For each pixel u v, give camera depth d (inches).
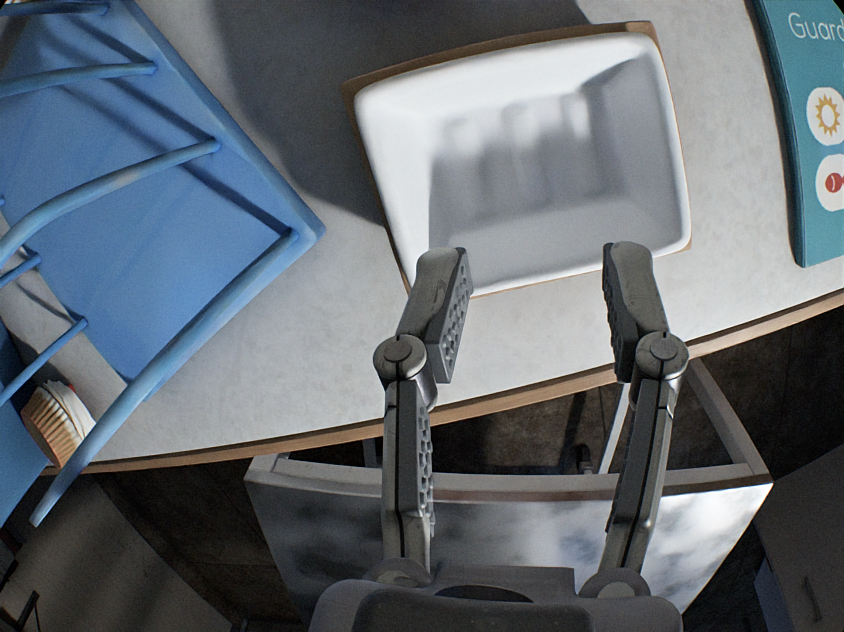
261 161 7.94
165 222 8.31
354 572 19.47
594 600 2.09
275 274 8.63
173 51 7.10
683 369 3.35
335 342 10.01
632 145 6.50
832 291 8.23
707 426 47.09
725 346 9.15
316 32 7.16
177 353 4.59
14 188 8.12
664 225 6.53
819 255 7.49
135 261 8.76
